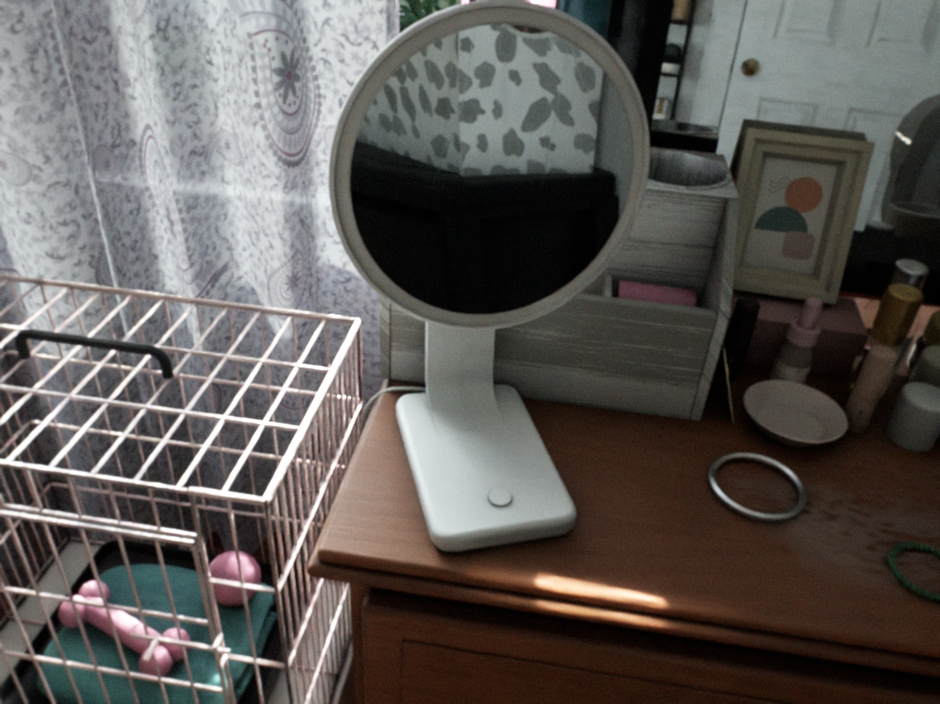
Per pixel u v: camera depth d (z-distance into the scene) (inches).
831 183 26.75
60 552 41.85
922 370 25.24
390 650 21.14
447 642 20.57
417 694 21.96
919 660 18.40
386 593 20.79
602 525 20.86
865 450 24.07
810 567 20.04
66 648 35.15
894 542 20.93
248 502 23.29
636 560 19.92
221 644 27.62
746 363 27.73
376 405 25.28
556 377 24.69
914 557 20.52
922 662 18.37
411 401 23.78
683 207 23.77
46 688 31.11
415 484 21.48
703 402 24.38
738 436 24.30
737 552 20.33
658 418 24.83
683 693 20.15
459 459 21.73
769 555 20.31
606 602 19.01
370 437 23.31
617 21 25.80
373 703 22.68
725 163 25.85
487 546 19.86
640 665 19.91
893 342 24.30
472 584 19.40
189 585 38.35
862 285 28.19
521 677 20.80
